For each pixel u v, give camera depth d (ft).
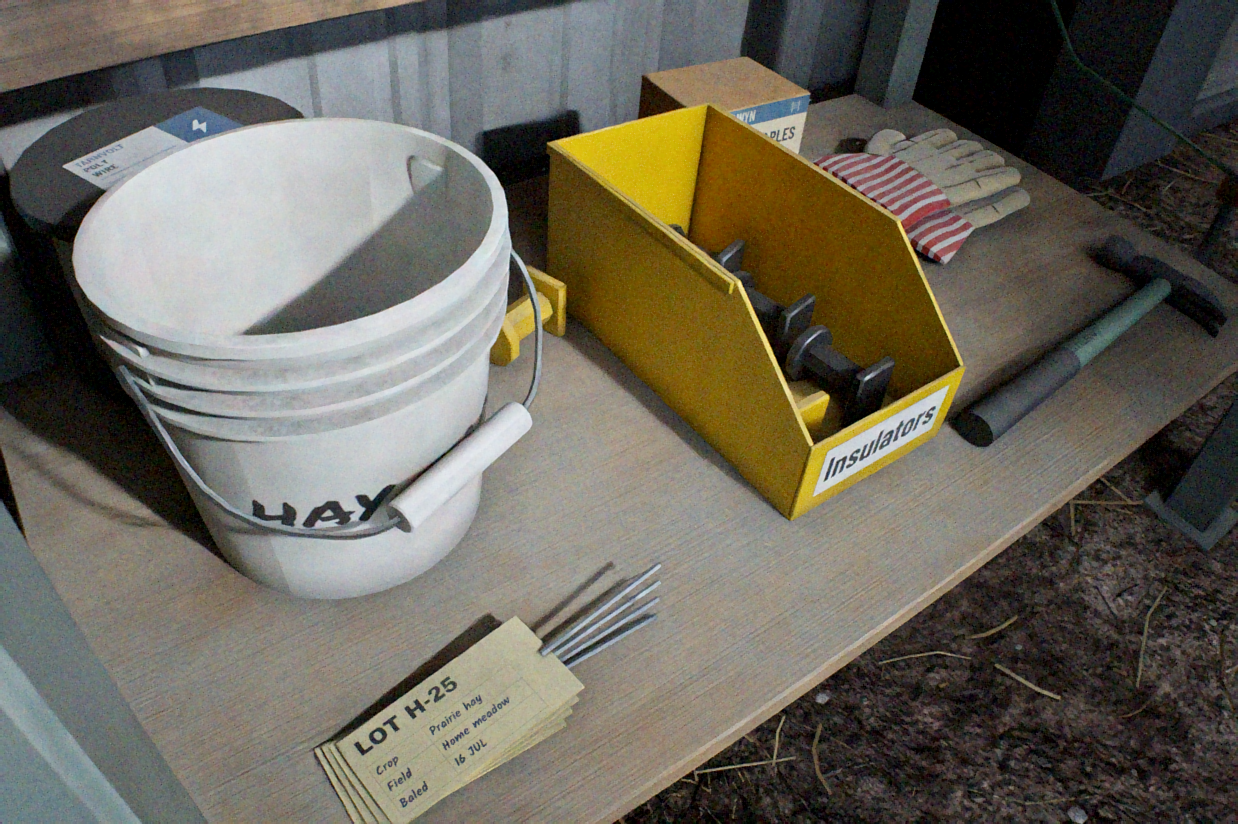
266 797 1.329
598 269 2.033
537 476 1.840
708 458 1.908
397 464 1.398
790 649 1.589
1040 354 2.252
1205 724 2.321
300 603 1.584
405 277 1.747
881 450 1.851
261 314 1.746
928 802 2.138
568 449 1.899
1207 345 2.348
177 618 1.539
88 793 0.347
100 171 1.713
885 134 2.838
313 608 1.579
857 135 3.060
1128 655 2.474
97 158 1.749
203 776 1.342
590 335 2.170
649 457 1.899
